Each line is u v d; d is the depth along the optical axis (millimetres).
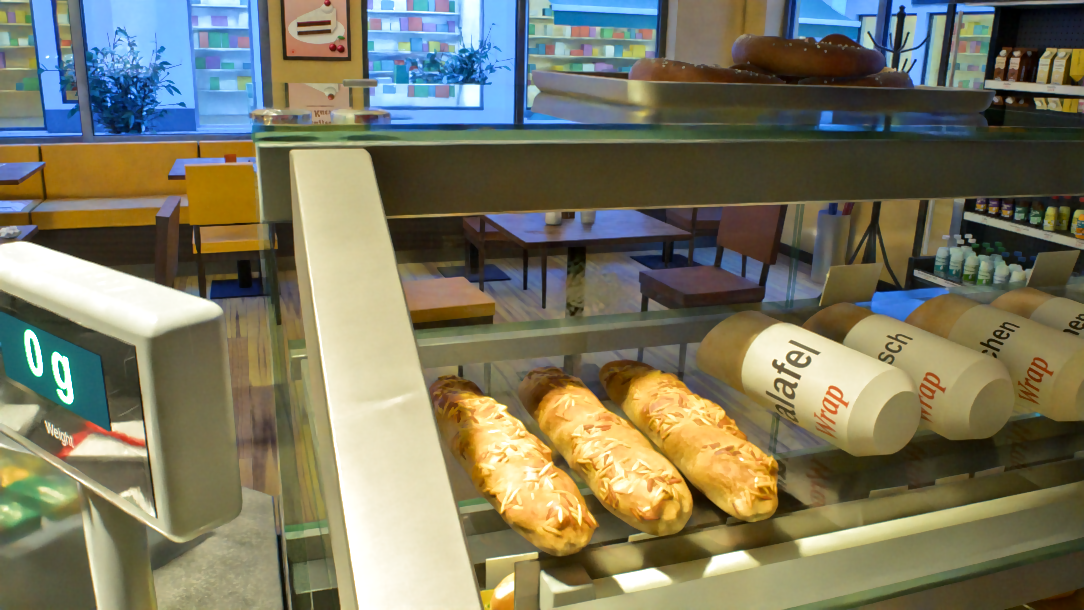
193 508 343
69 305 349
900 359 559
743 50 776
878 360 521
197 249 4230
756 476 439
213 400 341
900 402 496
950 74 4105
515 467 431
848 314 619
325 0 5613
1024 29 4144
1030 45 4120
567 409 506
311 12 5605
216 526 356
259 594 829
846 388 502
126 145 5395
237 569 868
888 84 764
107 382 342
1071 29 3899
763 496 436
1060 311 649
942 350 543
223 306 4759
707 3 6550
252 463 2998
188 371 329
